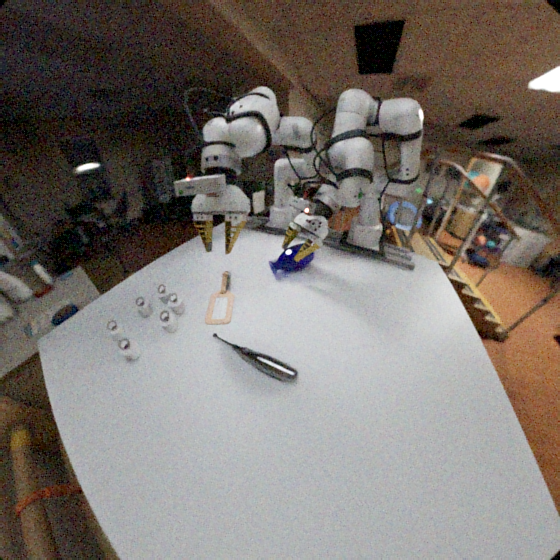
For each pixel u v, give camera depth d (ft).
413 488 0.391
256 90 0.921
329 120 13.705
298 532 0.333
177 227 11.535
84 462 0.406
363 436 0.585
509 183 11.073
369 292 1.400
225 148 0.790
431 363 0.830
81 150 11.407
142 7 2.090
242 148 0.782
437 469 0.421
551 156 6.385
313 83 7.041
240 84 7.162
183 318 1.162
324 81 6.700
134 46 3.210
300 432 0.626
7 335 1.151
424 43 2.992
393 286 1.465
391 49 3.610
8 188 4.952
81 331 0.963
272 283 1.496
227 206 0.956
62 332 0.928
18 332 1.213
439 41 2.746
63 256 7.911
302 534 0.328
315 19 2.948
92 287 2.018
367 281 1.525
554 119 3.516
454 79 4.077
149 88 5.947
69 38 2.162
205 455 0.529
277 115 0.855
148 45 3.334
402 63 4.164
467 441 0.470
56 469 0.799
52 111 4.897
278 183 2.009
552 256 6.612
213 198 0.958
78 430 0.492
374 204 1.645
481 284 6.204
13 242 3.834
